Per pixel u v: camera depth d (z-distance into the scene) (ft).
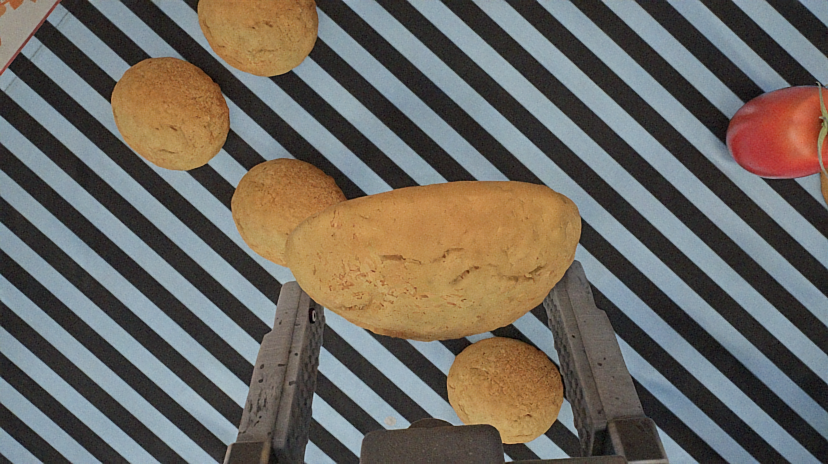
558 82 1.243
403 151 1.259
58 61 1.257
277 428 0.445
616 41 1.235
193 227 1.279
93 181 1.275
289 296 0.557
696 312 1.275
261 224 1.179
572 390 0.476
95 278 1.291
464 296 0.420
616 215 1.262
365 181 1.265
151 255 1.285
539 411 1.213
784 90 1.063
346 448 1.310
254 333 1.294
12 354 1.306
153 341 1.299
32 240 1.287
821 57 1.231
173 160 1.209
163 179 1.272
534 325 1.282
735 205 1.256
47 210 1.281
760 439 1.293
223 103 1.234
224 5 1.147
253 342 1.295
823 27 1.226
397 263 0.414
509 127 1.252
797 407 1.286
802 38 1.229
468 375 1.227
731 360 1.281
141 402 1.310
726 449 1.296
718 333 1.277
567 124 1.250
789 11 1.225
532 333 1.284
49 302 1.296
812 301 1.269
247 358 1.298
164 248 1.283
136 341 1.299
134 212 1.278
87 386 1.309
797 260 1.263
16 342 1.304
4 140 1.271
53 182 1.276
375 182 1.265
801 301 1.269
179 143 1.191
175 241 1.282
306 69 1.250
